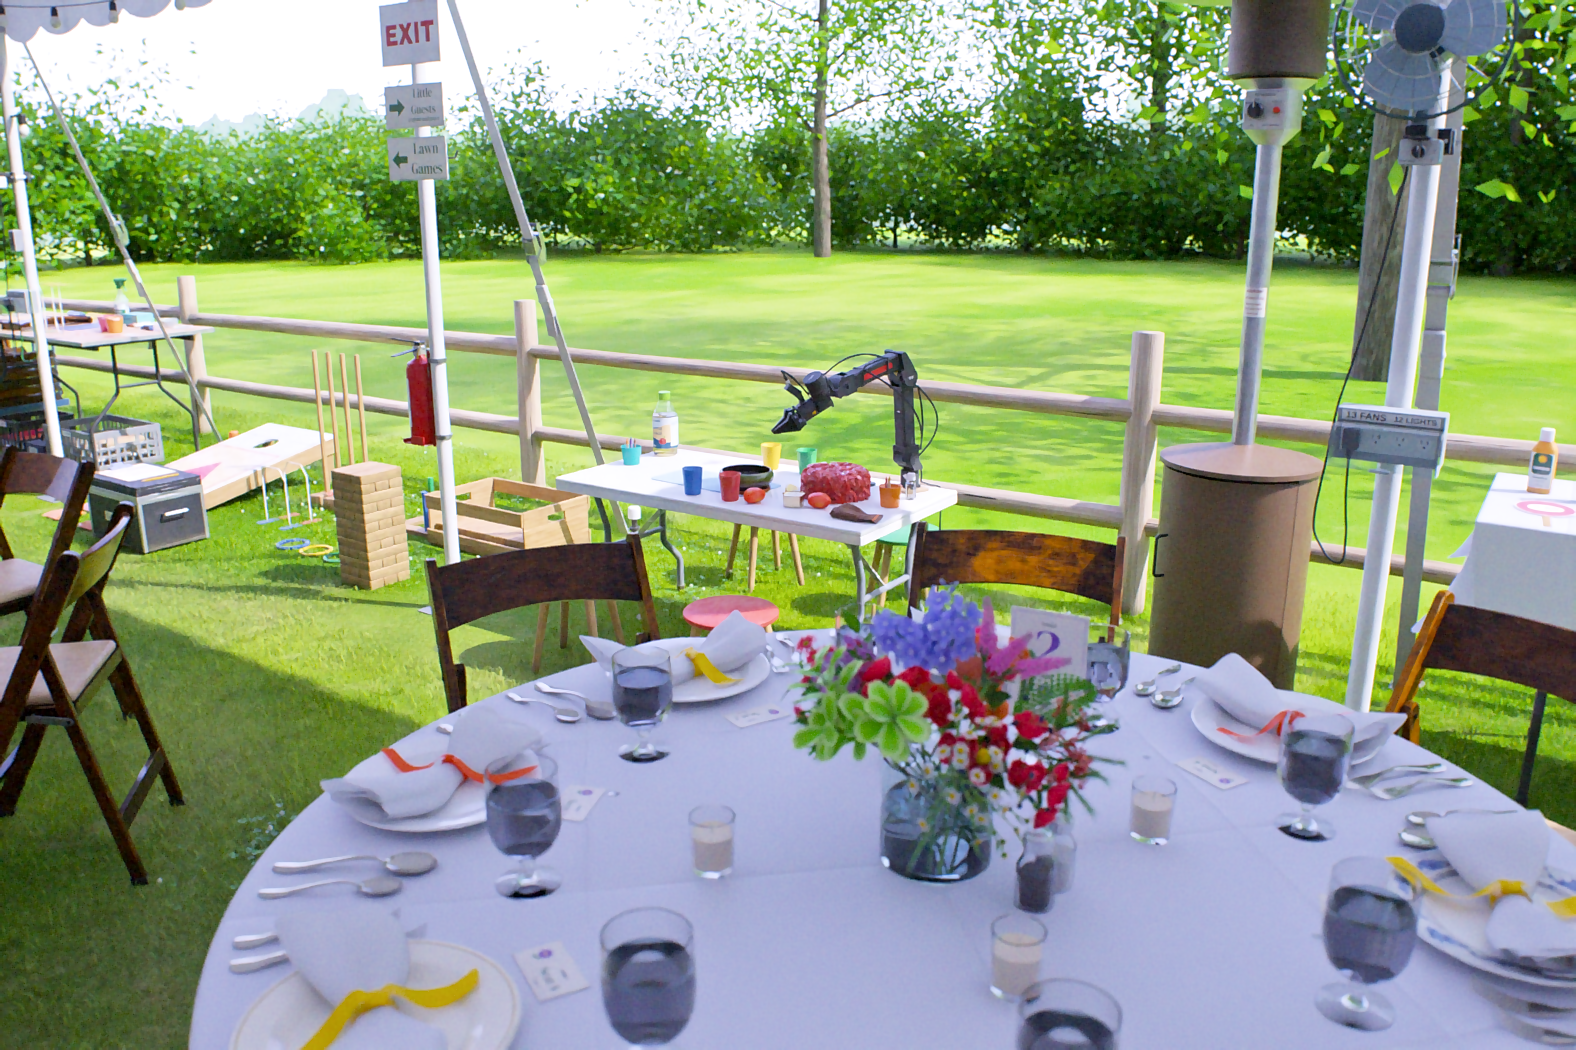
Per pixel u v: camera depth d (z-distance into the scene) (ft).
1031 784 3.951
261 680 12.363
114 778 10.278
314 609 14.644
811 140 113.380
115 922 8.271
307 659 13.073
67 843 9.184
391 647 13.434
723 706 5.829
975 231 100.138
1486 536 9.378
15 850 9.161
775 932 4.042
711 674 6.040
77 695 8.449
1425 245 7.940
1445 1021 3.550
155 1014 7.331
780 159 115.339
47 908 8.388
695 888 4.300
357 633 13.854
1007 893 4.265
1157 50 96.808
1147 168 85.121
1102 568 8.400
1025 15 99.928
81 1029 7.170
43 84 18.783
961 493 15.491
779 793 4.986
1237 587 10.952
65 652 9.079
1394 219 7.822
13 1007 7.345
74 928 8.187
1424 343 9.586
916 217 100.066
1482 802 4.855
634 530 17.151
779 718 5.697
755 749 5.380
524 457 19.794
